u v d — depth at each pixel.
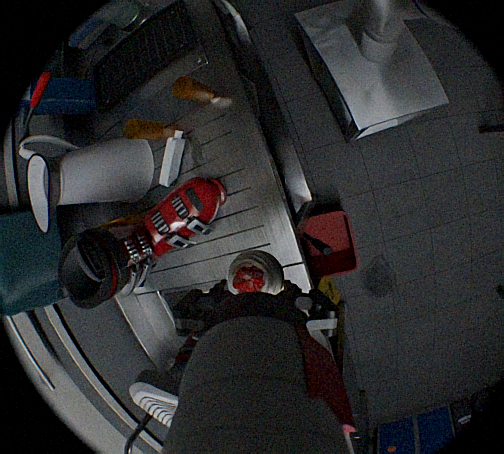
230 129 0.541
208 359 0.095
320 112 1.247
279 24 1.125
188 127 0.564
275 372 0.083
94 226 0.675
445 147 1.102
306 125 1.288
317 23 0.543
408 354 1.506
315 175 1.355
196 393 0.075
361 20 0.504
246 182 0.567
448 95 0.997
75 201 0.446
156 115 0.575
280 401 0.067
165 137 0.586
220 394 0.070
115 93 0.574
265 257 0.281
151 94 0.555
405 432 1.450
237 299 0.157
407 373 1.553
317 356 0.108
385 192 1.278
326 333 0.198
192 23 0.470
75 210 0.638
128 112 0.587
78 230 0.638
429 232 1.262
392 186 1.258
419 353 1.481
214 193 0.540
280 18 1.108
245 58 1.014
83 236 0.332
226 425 0.054
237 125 0.535
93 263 0.313
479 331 1.301
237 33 1.006
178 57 0.508
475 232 1.167
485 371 1.353
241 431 0.052
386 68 0.541
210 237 0.630
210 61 0.501
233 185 0.577
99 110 0.584
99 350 0.584
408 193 1.242
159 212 0.509
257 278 0.271
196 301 0.224
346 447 0.055
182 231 0.534
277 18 1.112
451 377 1.462
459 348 1.381
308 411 0.065
